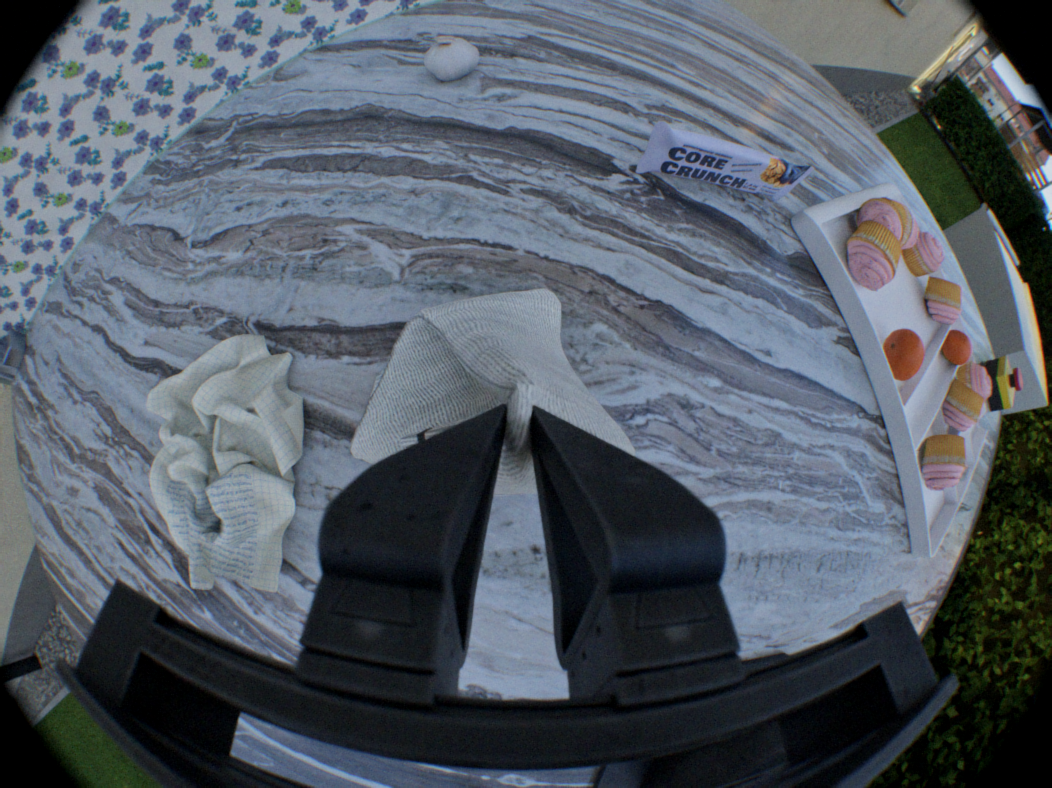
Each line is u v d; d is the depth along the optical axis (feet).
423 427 0.661
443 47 0.769
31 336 0.618
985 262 1.489
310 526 0.686
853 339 0.879
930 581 0.787
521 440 0.363
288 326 0.746
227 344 0.645
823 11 1.841
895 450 0.821
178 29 0.414
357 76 0.886
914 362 0.713
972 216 1.558
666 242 0.853
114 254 0.722
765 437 0.799
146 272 0.727
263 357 0.624
